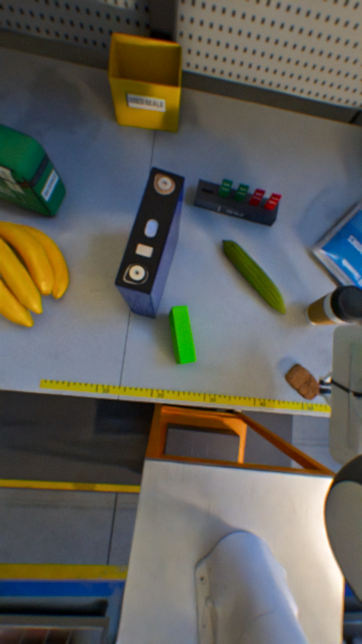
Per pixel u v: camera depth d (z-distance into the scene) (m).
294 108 0.652
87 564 1.159
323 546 0.497
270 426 1.351
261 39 0.480
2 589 1.105
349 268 0.501
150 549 0.458
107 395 0.429
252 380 0.464
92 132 0.496
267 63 0.516
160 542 0.462
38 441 1.202
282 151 0.545
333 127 0.572
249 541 0.463
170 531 0.466
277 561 0.482
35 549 1.142
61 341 0.432
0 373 0.413
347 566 0.152
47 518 1.165
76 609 1.128
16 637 0.954
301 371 0.471
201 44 0.496
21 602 1.107
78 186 0.476
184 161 0.512
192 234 0.491
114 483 1.217
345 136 0.573
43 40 0.562
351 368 0.330
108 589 1.154
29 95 0.490
